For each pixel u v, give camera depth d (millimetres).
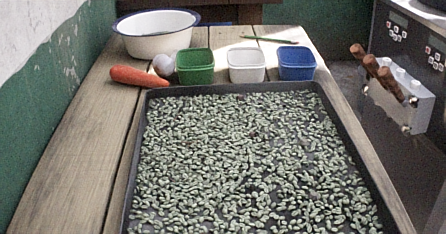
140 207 540
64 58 801
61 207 543
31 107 637
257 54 923
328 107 741
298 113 736
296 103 772
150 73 917
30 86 633
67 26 813
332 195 548
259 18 1362
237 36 1114
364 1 2611
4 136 535
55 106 751
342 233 487
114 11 1237
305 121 722
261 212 526
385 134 1368
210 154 636
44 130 693
